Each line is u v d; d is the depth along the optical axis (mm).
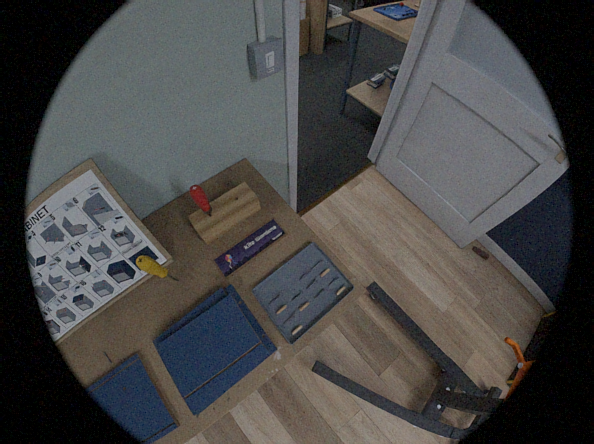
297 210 1784
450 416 1161
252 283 638
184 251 677
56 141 411
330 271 655
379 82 2027
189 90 549
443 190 1543
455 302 1479
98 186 494
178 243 688
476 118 1120
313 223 1735
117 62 401
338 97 2432
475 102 1069
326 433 1143
